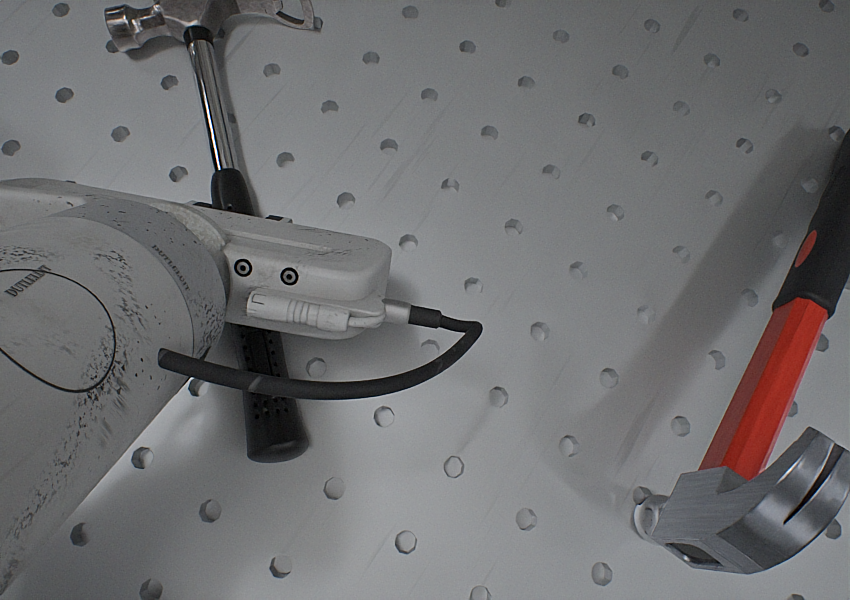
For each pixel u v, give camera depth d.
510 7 0.446
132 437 0.176
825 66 0.443
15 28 0.424
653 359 0.376
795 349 0.318
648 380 0.372
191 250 0.222
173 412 0.355
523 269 0.389
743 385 0.328
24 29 0.424
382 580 0.335
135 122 0.407
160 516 0.339
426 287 0.383
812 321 0.325
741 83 0.436
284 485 0.346
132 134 0.405
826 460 0.238
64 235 0.179
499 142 0.414
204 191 0.395
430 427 0.359
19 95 0.410
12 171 0.394
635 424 0.364
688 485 0.308
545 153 0.413
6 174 0.393
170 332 0.191
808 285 0.334
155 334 0.182
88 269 0.169
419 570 0.337
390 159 0.407
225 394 0.359
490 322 0.378
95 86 0.414
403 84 0.424
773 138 0.424
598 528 0.347
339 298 0.267
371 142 0.410
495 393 0.378
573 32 0.442
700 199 0.408
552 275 0.389
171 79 0.424
